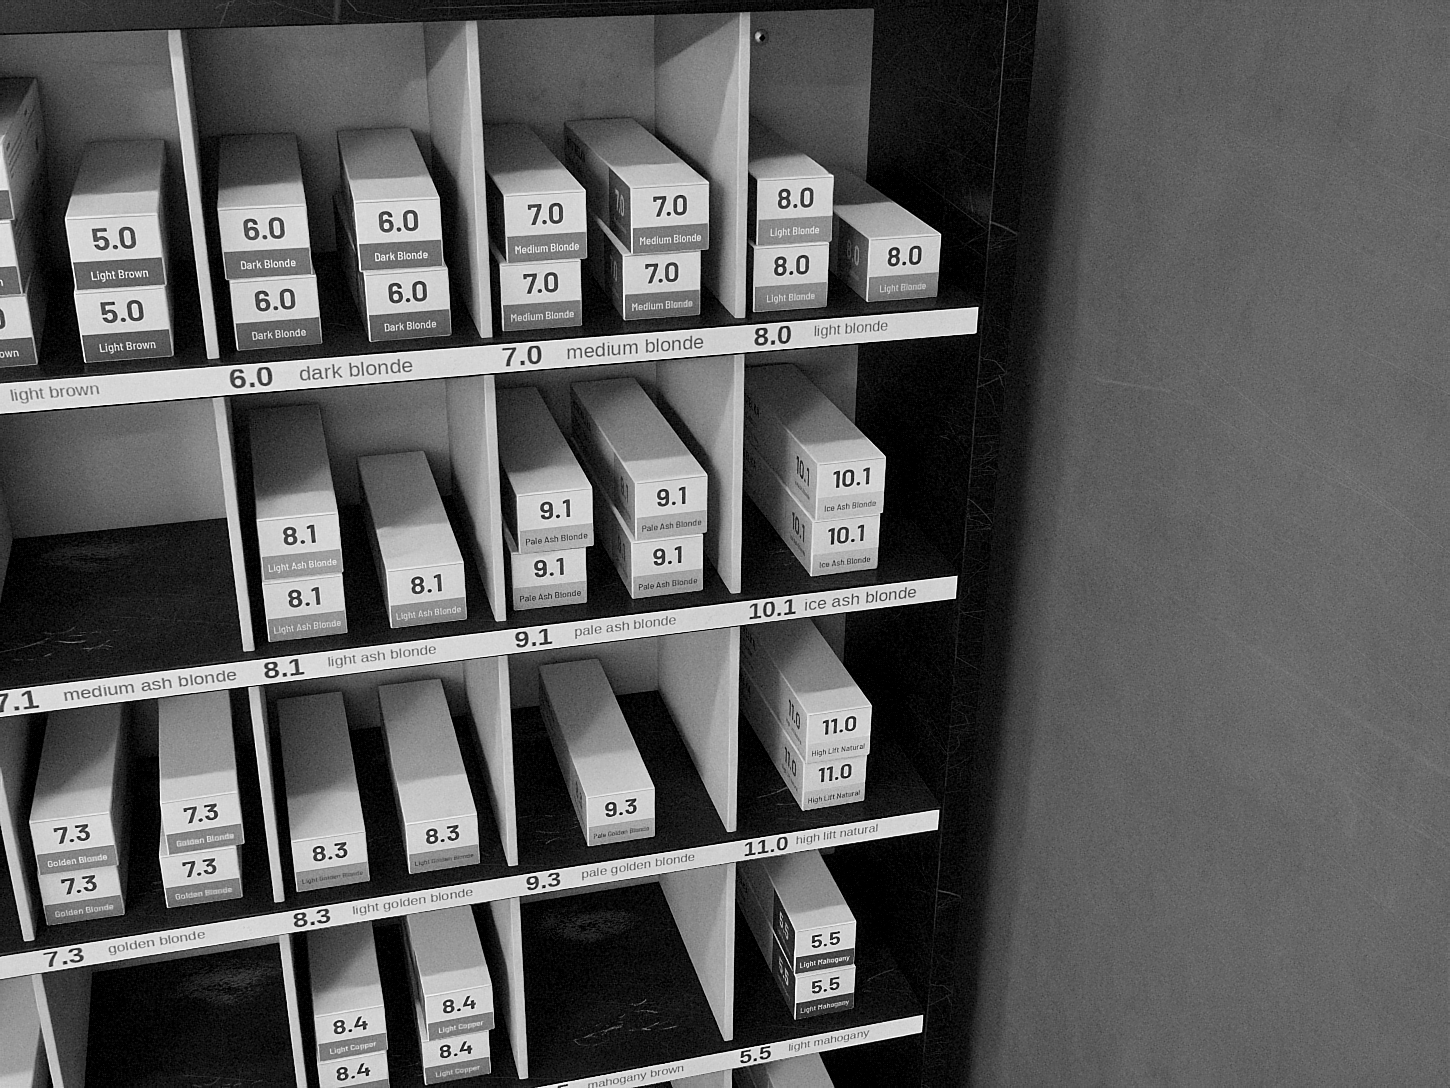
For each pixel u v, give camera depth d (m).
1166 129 0.875
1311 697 0.806
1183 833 0.937
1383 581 0.744
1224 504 0.861
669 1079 1.127
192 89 0.926
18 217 0.837
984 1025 1.250
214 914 0.987
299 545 0.919
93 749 1.009
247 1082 1.097
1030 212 1.035
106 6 0.767
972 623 1.039
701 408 1.015
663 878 1.275
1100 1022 1.063
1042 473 1.058
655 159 0.941
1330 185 0.750
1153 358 0.913
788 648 1.129
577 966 1.203
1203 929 0.927
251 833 1.059
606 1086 1.114
